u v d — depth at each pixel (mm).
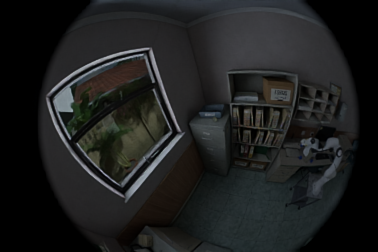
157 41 644
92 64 250
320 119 451
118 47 361
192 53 1165
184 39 961
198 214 1110
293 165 723
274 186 1089
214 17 684
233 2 347
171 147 979
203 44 1033
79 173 178
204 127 1104
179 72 1005
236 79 1137
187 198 1357
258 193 1133
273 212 690
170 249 241
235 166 1718
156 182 817
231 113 1108
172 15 553
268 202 899
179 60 969
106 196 320
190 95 1246
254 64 903
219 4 418
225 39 866
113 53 348
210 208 1176
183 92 1115
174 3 343
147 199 681
